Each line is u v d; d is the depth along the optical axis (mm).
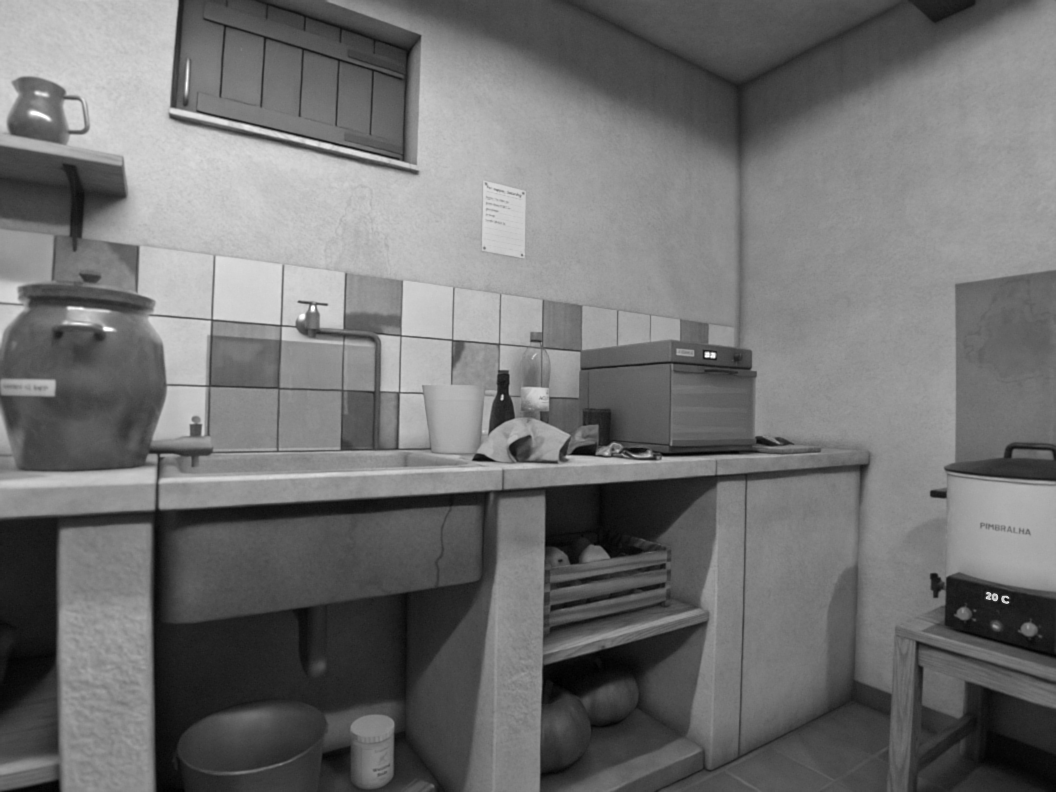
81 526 800
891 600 1813
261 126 1460
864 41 1918
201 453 1068
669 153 2131
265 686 1381
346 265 1497
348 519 1016
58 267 1163
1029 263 1528
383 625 1542
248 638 1363
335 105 1563
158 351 1002
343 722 1481
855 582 1900
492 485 1125
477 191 1702
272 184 1400
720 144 2287
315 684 1445
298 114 1511
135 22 1240
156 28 1262
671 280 2129
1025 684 1128
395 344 1557
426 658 1447
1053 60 1475
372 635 1526
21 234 1128
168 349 1273
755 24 1964
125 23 1230
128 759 824
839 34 1993
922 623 1352
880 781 1458
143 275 1246
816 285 2063
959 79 1673
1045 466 1242
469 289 1678
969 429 1646
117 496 800
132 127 1241
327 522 996
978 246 1634
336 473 981
